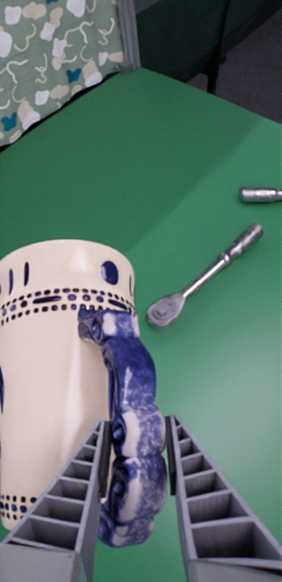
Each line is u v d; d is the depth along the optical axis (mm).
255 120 626
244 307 468
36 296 199
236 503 78
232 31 1105
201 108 686
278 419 382
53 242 211
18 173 739
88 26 694
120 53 790
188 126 669
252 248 505
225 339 457
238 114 648
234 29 1105
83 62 768
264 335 439
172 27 917
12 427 178
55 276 203
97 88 819
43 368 180
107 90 803
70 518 96
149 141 678
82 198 655
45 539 90
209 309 486
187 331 482
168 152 650
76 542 77
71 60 754
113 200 632
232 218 541
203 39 1040
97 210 631
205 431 409
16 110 754
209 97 697
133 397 130
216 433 402
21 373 186
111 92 795
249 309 464
